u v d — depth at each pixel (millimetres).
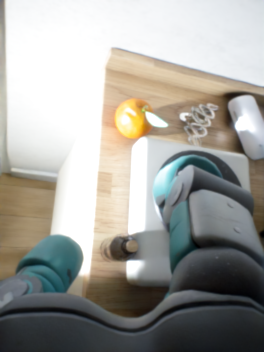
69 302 72
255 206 629
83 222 677
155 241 472
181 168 133
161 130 601
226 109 669
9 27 535
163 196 134
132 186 518
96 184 530
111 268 502
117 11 491
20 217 1328
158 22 509
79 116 828
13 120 869
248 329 62
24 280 139
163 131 602
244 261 77
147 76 613
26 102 771
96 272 492
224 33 527
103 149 550
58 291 144
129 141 572
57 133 938
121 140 567
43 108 796
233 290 71
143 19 504
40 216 1356
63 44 568
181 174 119
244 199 107
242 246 84
